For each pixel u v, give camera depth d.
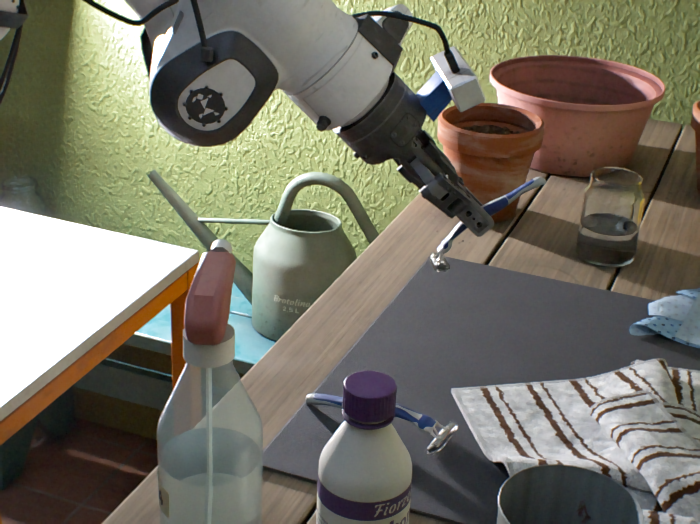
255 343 1.922
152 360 2.337
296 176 2.040
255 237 2.124
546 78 1.639
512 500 0.736
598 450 0.923
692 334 1.120
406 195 1.972
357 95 0.969
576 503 0.749
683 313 1.149
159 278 1.344
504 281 1.215
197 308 0.716
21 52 2.161
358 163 1.983
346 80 0.962
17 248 1.402
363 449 0.709
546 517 0.757
